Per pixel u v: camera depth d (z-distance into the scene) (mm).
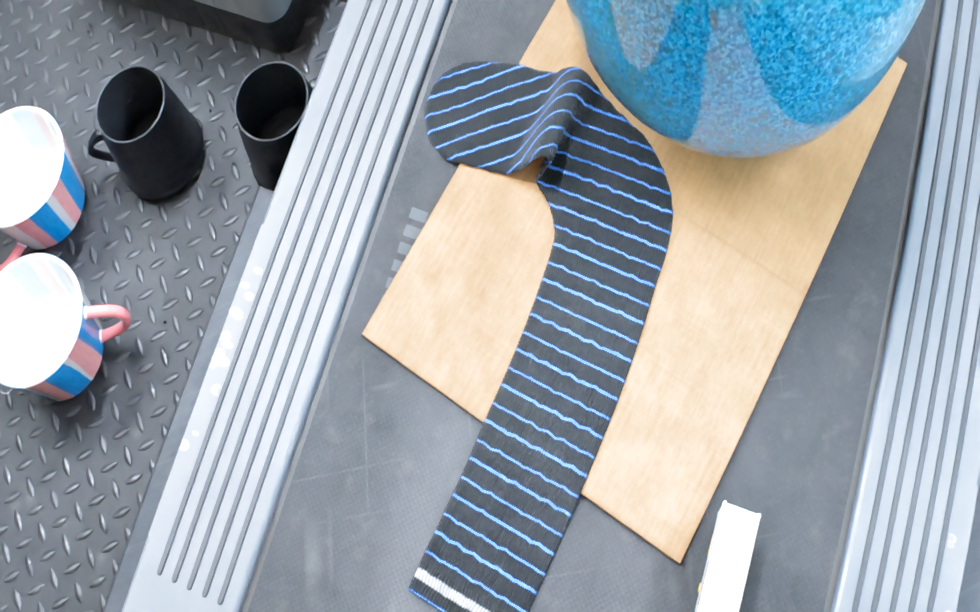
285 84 1043
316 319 864
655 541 782
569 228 861
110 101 1039
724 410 805
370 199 892
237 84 1115
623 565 784
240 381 857
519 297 851
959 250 819
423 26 936
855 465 788
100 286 1063
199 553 817
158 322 1043
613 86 801
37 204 1092
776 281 831
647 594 775
